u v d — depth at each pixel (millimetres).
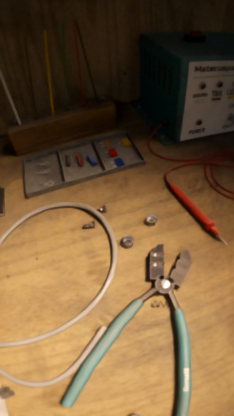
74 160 405
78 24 344
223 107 366
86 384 211
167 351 227
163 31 392
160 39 339
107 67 429
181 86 318
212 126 395
